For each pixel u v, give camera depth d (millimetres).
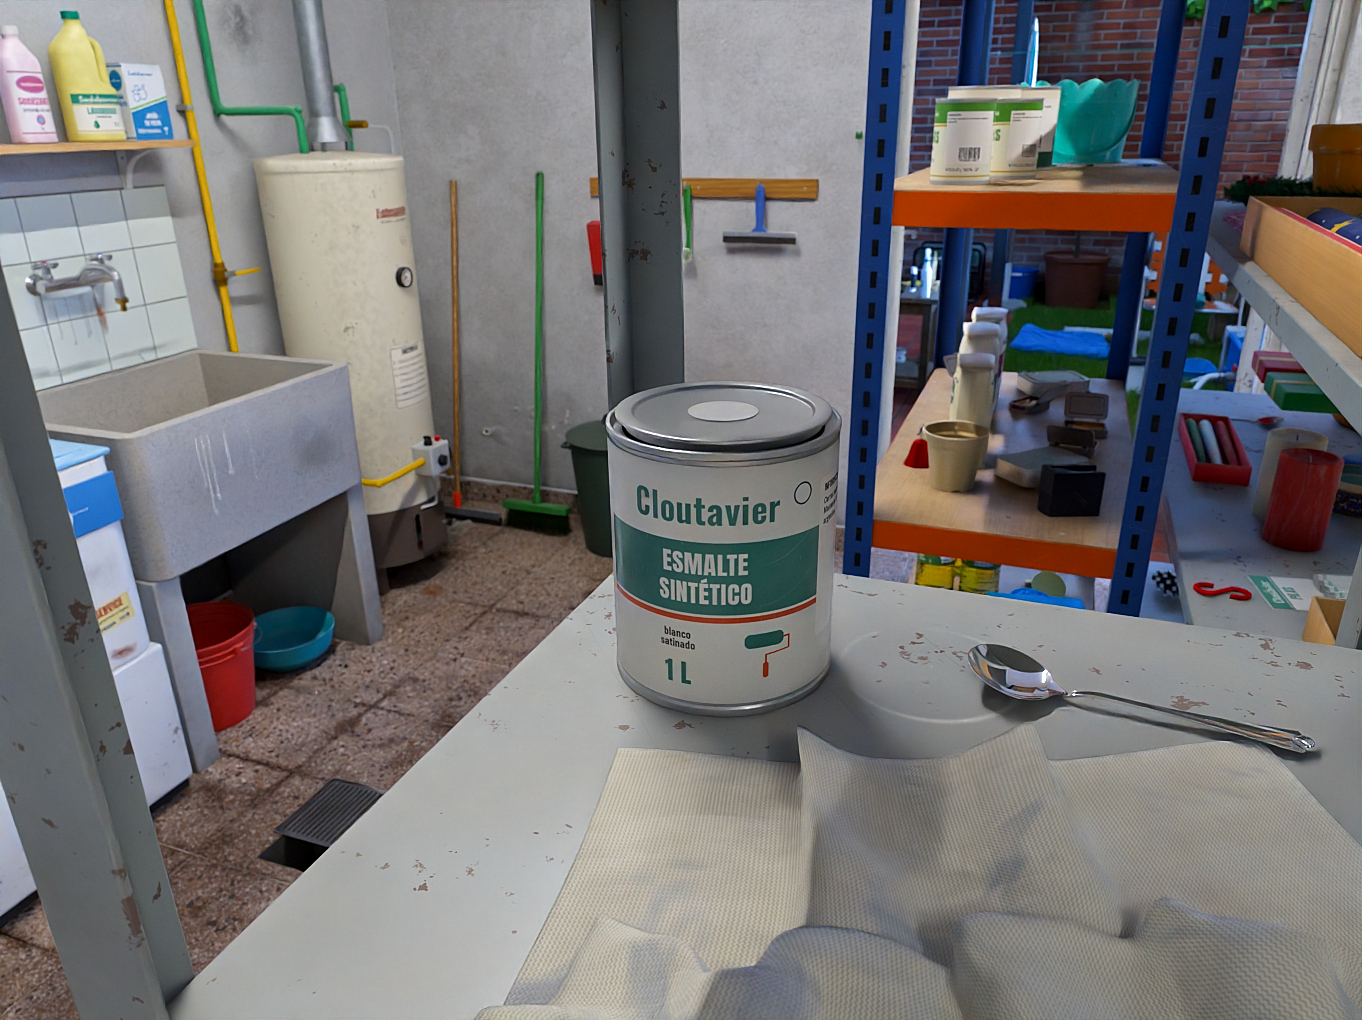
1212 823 372
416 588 3261
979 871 344
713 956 316
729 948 318
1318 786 393
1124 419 1718
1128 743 421
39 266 2305
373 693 2665
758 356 3356
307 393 2489
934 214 1147
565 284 3524
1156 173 1372
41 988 1768
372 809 388
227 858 2074
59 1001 1741
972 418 1456
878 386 1242
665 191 539
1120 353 1955
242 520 2342
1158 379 1121
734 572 417
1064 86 1552
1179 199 1050
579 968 308
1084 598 1999
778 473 405
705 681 438
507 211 3504
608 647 504
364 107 3360
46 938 1876
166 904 301
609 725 439
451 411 3908
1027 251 8095
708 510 407
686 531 413
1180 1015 283
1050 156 1477
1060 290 7622
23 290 2329
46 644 220
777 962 273
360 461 3017
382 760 2385
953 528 1278
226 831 2153
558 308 3569
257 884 2002
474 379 3813
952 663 484
